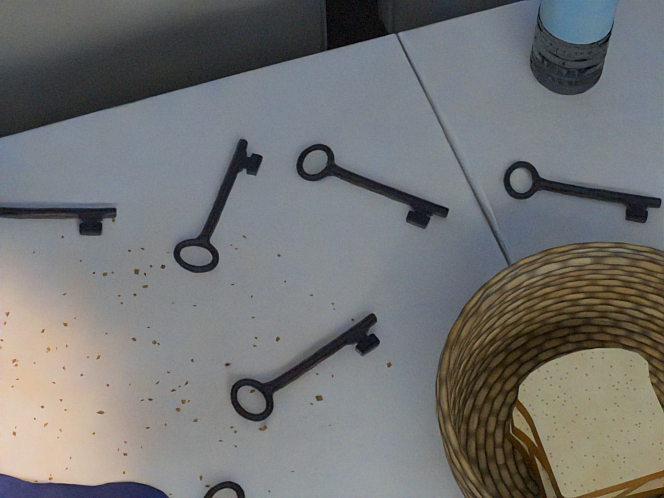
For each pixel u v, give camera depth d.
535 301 1.114
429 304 1.157
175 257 1.170
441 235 1.193
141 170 1.227
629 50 1.306
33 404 1.104
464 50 1.303
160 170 1.227
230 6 1.589
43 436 1.089
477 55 1.300
